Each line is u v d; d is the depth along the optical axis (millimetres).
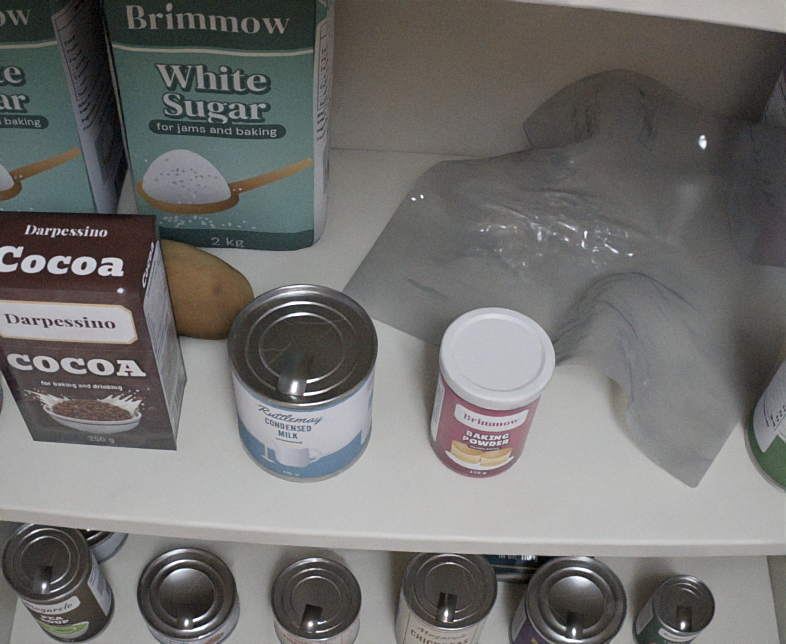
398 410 561
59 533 755
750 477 544
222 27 486
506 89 650
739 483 541
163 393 493
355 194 666
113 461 528
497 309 503
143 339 453
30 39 495
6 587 796
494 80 644
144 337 451
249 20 481
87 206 600
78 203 596
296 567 804
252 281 614
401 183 675
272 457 514
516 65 634
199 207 593
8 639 797
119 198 637
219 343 583
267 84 516
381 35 617
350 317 505
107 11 481
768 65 621
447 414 503
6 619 794
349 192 667
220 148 553
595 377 583
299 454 504
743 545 520
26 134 549
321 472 523
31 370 474
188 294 535
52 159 566
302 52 502
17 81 516
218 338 561
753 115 657
